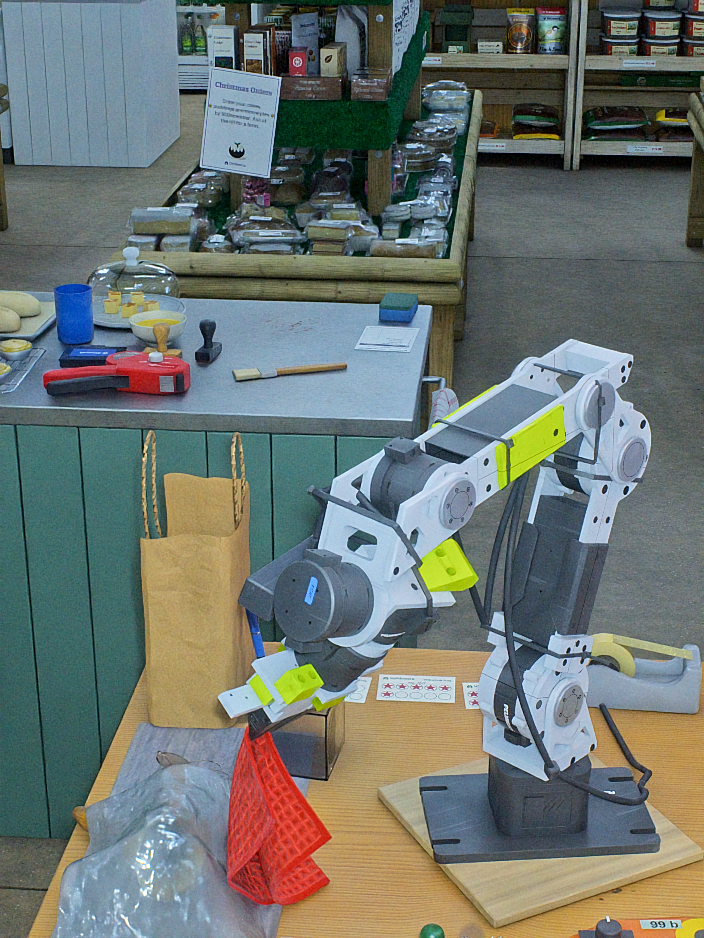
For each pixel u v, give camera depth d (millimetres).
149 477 2740
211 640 1647
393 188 5161
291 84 4635
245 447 2701
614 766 1621
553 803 1465
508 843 1465
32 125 8688
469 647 3742
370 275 4465
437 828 1486
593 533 1398
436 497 1210
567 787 1458
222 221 4998
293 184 5249
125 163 8719
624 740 1666
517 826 1470
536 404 1313
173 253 4515
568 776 1430
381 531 1201
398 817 1531
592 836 1475
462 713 1715
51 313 3189
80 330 3006
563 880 1430
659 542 4278
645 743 1661
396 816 1535
